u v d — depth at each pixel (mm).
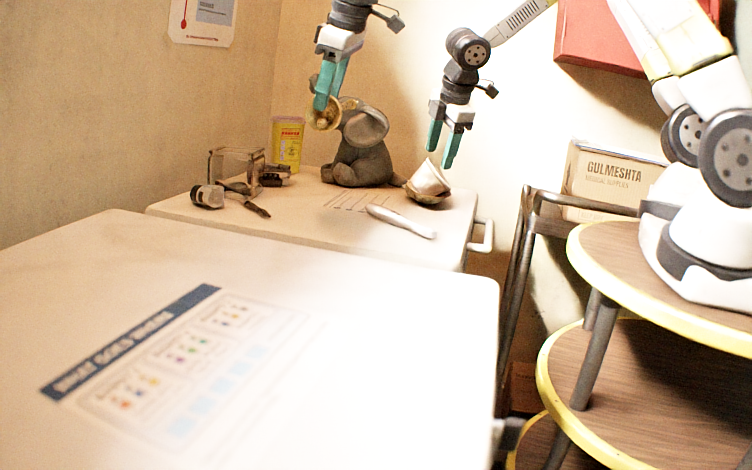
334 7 732
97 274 509
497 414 1451
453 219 1004
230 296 512
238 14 1220
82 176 794
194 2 1008
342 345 446
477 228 1515
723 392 698
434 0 1356
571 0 1086
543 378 750
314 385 379
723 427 599
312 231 828
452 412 363
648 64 779
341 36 731
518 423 400
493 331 508
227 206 918
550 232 1067
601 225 855
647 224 707
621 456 557
